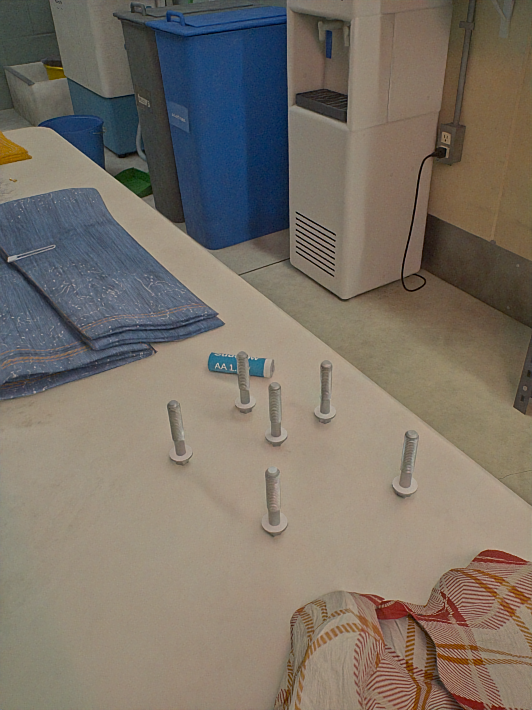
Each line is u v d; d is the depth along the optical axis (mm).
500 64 1612
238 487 389
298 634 282
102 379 482
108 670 298
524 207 1698
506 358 1711
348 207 1774
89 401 461
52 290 551
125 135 3120
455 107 1753
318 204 1884
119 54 2907
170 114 2139
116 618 320
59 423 443
